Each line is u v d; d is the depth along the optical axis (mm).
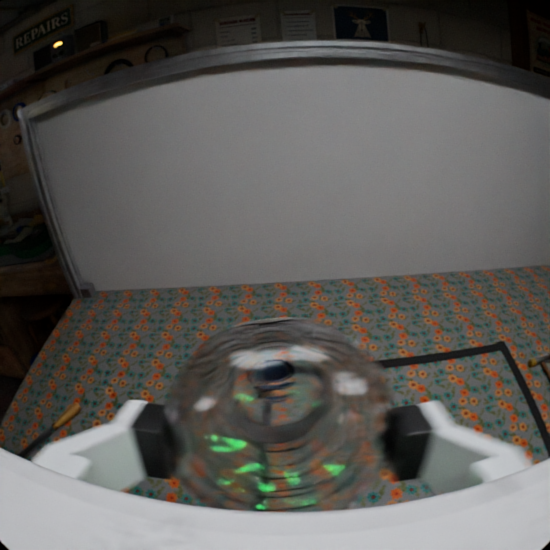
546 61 1183
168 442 86
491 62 584
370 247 924
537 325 714
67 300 1601
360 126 748
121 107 720
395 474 78
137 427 78
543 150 723
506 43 1188
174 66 640
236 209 873
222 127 758
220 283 998
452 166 785
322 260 950
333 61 665
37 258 1245
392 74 671
